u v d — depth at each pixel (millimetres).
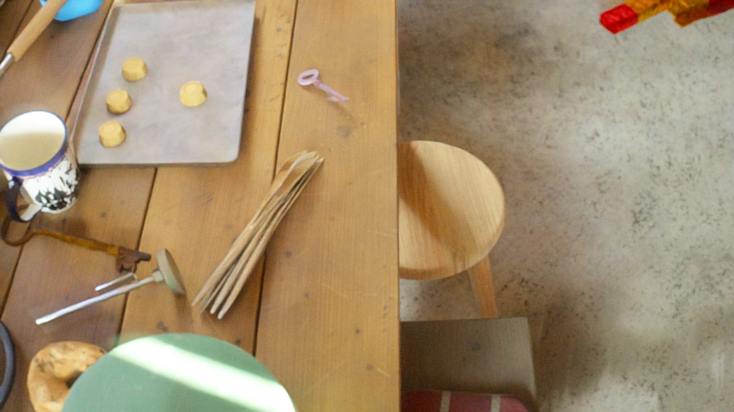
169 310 736
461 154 1306
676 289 1543
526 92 2041
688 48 2153
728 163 1812
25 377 661
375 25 1085
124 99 952
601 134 1914
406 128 1954
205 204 846
